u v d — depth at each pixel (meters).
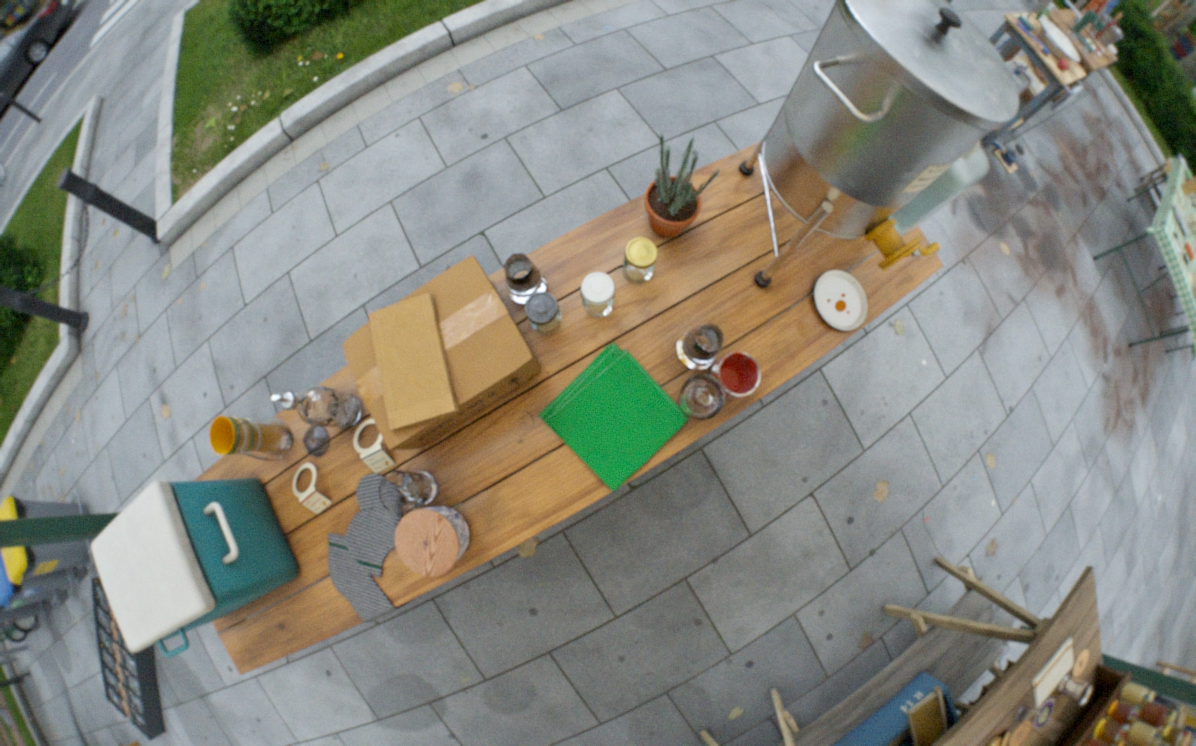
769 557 1.548
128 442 1.621
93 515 0.700
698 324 0.859
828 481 1.588
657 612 1.523
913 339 1.670
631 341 0.855
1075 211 1.806
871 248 0.885
